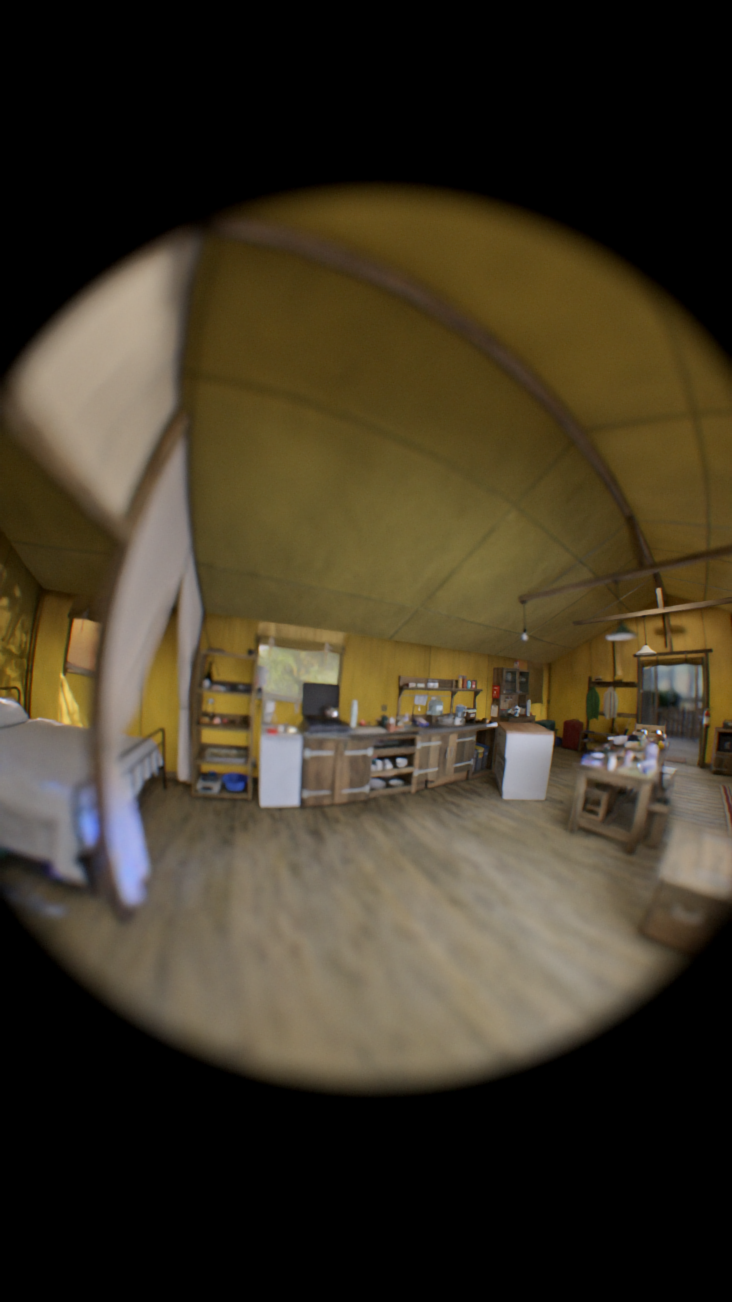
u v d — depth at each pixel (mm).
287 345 833
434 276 537
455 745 3348
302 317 719
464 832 2055
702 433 581
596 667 4670
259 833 1790
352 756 2688
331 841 1859
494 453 1485
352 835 1986
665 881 547
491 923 954
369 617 3211
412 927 988
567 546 2301
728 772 1630
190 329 619
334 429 1290
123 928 517
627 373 607
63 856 542
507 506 1912
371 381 1059
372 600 2892
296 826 2015
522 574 2665
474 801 2720
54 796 692
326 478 1577
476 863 1572
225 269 416
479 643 4231
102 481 627
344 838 1926
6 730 899
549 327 608
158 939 562
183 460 1205
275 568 2270
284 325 738
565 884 1136
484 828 2097
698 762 2305
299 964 685
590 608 3524
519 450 1452
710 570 1691
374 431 1324
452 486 1724
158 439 1068
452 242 344
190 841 1422
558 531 2120
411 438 1383
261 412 1122
